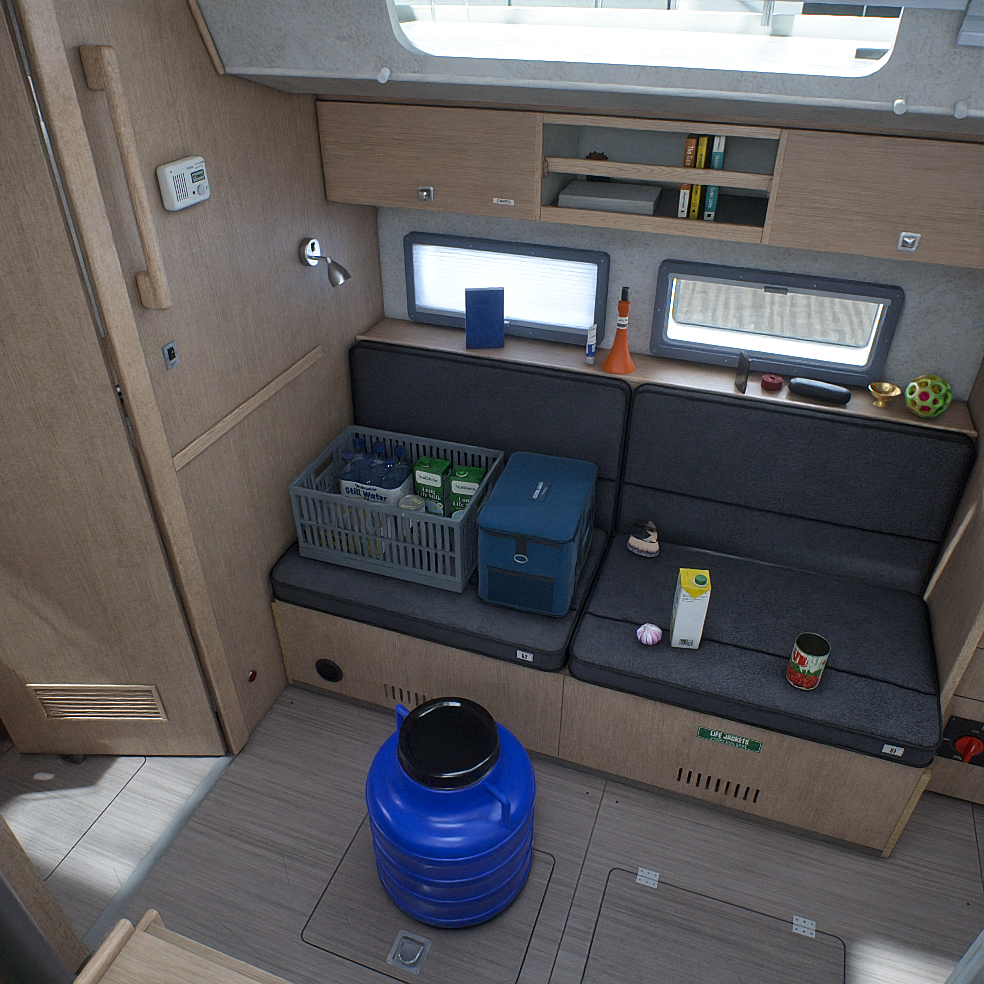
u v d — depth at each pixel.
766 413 2.000
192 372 1.714
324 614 2.153
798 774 1.866
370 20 1.429
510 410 2.238
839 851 1.940
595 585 2.103
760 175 1.717
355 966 1.720
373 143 1.948
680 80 1.364
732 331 2.325
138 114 1.428
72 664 1.962
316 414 2.252
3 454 1.609
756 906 1.828
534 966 1.721
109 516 1.700
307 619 2.191
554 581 1.903
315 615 2.169
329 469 2.235
